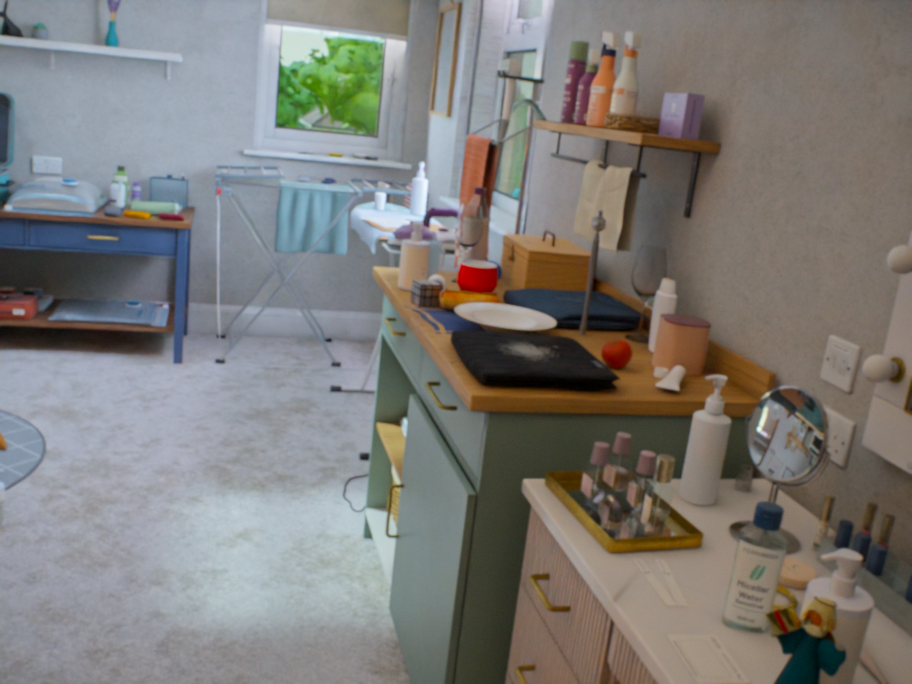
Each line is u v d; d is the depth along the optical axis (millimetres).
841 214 1621
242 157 4903
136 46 4623
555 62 3106
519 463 1692
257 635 2357
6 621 2279
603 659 1298
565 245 2671
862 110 1574
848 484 1573
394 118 5210
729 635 1188
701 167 2117
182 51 4683
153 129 4755
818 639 981
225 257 5030
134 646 2247
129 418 3734
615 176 2199
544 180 3168
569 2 2997
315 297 5213
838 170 1633
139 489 3108
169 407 3911
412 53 4976
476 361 1723
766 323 1837
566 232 2944
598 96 2403
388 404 2844
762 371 1783
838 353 1601
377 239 3374
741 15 1968
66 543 2696
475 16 4306
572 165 2916
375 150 5235
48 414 3673
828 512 1444
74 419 3654
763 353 1843
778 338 1795
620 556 1377
